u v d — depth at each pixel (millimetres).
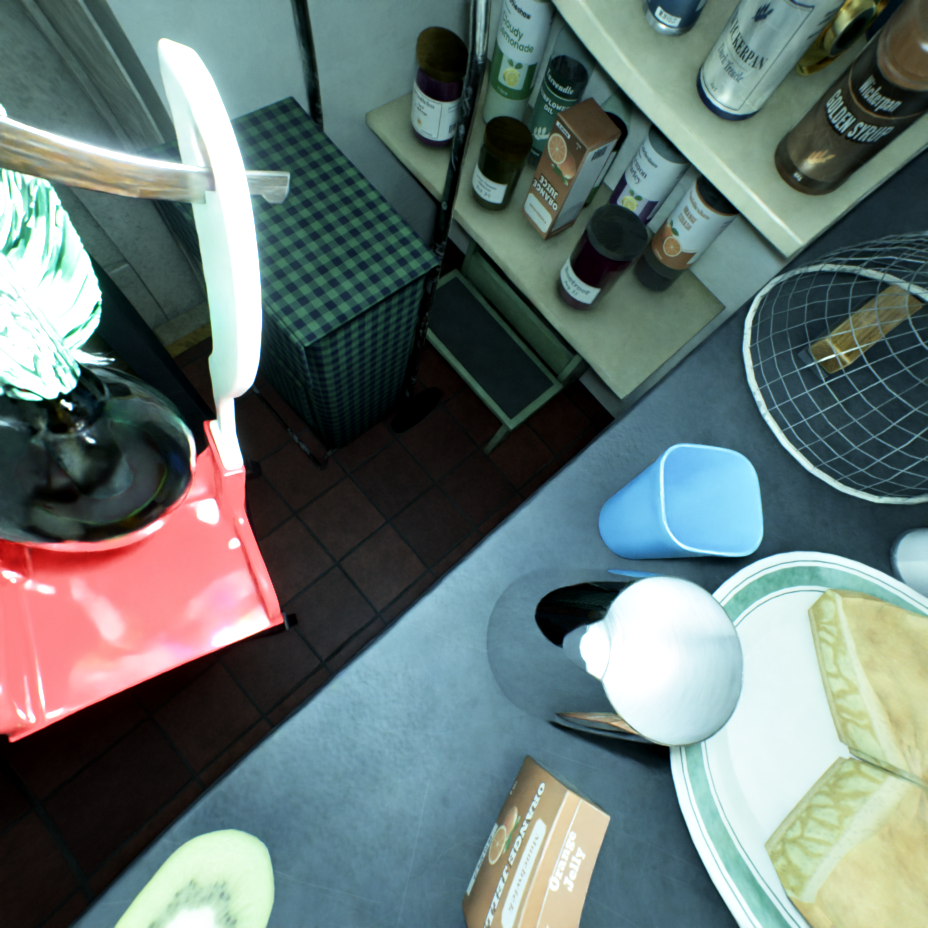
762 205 510
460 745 316
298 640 1095
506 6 790
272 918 278
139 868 274
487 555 353
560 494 377
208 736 1014
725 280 912
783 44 483
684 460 313
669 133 533
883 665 340
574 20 545
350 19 773
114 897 271
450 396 1329
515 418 1094
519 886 249
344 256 672
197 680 1037
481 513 1255
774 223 511
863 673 339
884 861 306
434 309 1127
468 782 311
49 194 69
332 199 693
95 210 917
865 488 434
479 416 1329
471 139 932
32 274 75
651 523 292
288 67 755
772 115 543
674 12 531
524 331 1134
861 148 486
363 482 1219
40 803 957
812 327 476
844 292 496
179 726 1010
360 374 842
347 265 669
